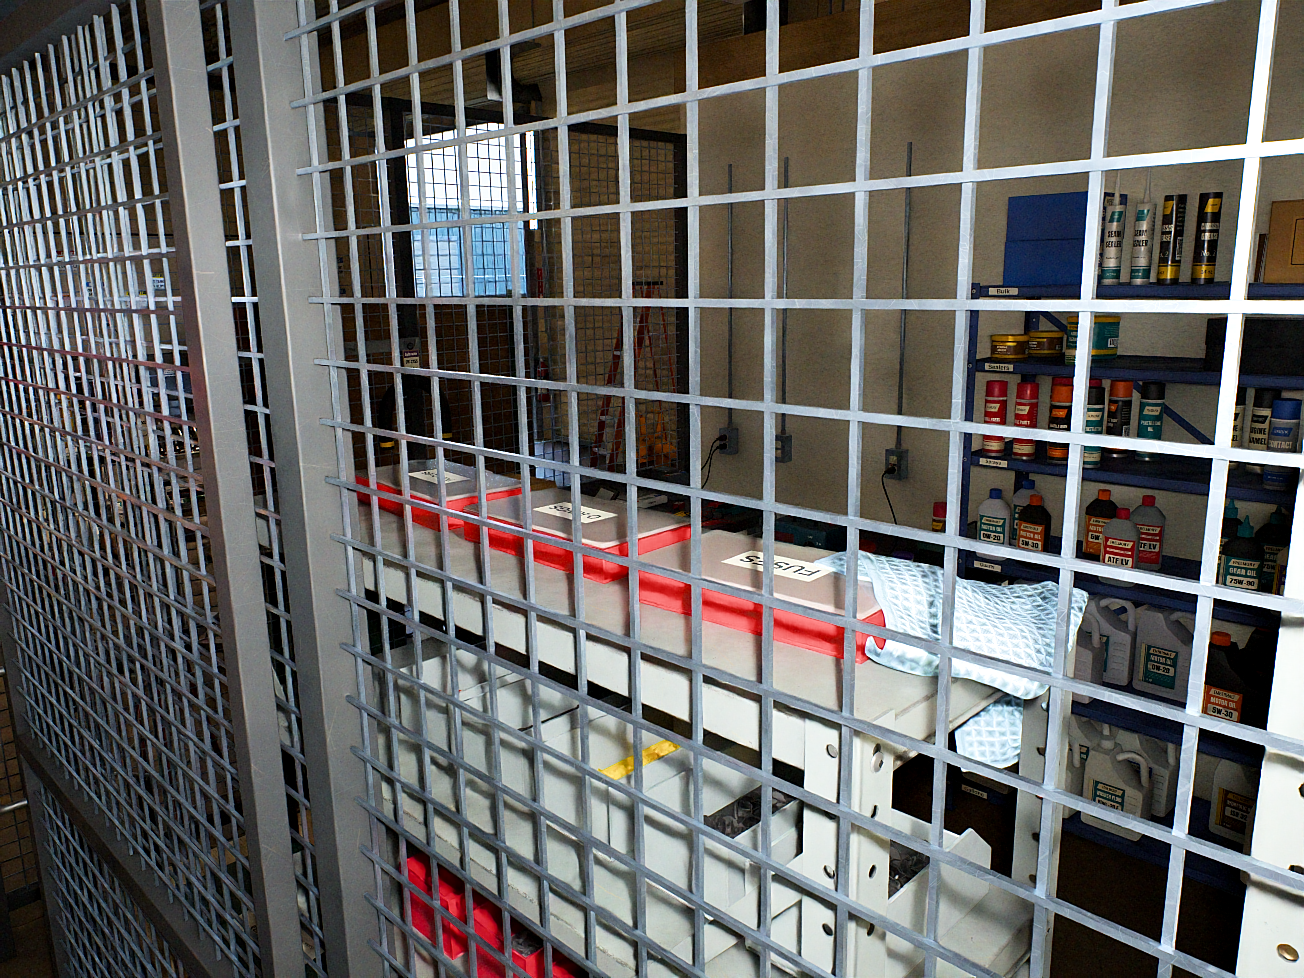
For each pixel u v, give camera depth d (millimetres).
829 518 458
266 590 3398
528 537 631
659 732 571
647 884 820
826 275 3917
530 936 1076
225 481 835
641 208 511
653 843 808
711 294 4362
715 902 764
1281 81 2743
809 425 4099
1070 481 378
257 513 1094
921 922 713
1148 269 2677
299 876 1021
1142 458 2954
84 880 1540
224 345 818
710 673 532
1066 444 2915
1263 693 2634
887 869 572
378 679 1253
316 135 778
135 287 1091
